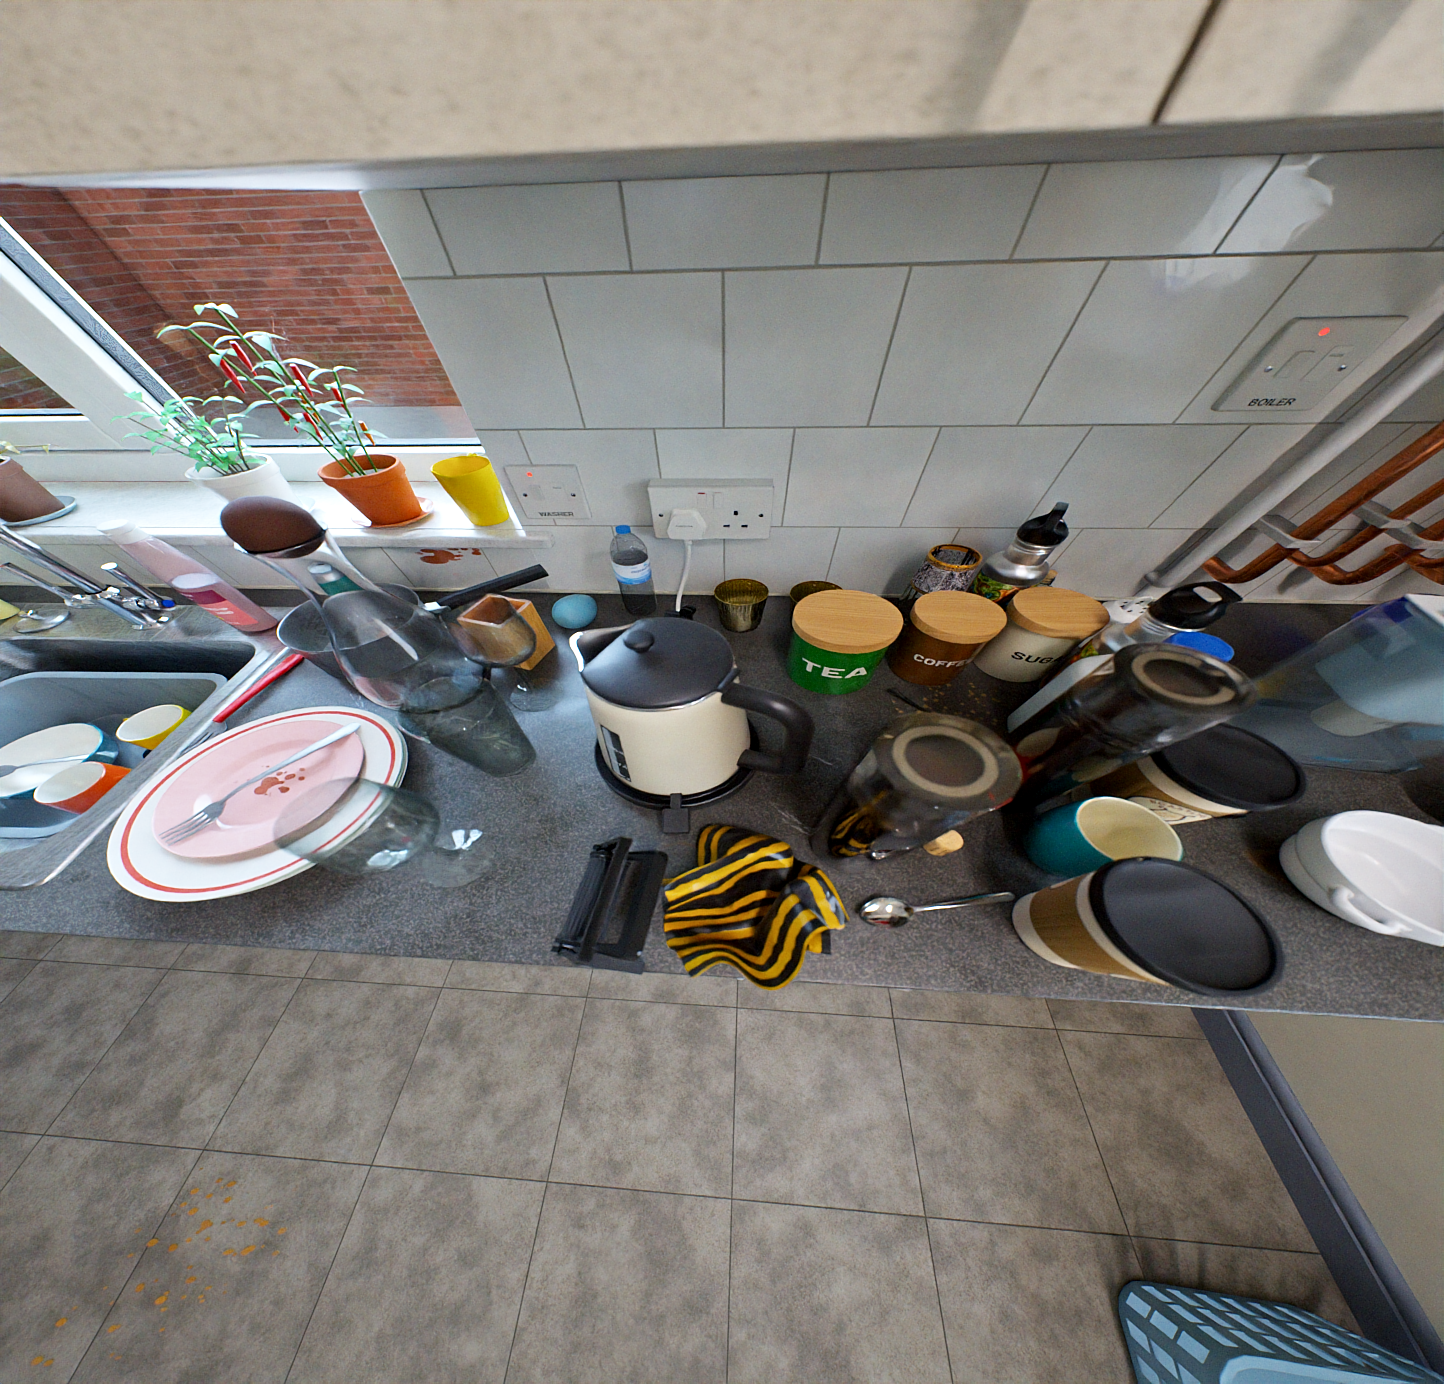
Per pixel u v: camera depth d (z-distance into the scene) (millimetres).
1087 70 133
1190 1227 805
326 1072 981
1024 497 568
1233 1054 928
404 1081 968
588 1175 867
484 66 138
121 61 140
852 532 629
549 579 744
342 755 514
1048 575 612
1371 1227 732
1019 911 398
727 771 462
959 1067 960
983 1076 949
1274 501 516
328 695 618
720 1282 778
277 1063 994
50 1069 997
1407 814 464
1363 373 434
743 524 591
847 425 503
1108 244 367
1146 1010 1017
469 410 510
